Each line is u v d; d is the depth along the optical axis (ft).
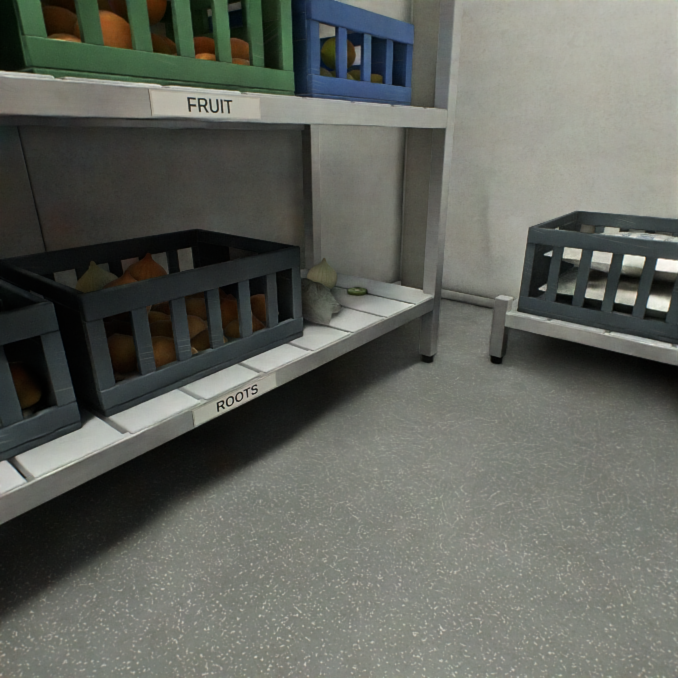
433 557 2.197
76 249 2.796
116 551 2.230
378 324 3.319
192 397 2.338
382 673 1.721
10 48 1.704
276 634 1.856
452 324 4.945
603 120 4.293
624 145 4.251
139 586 2.056
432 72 5.015
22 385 1.994
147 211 3.401
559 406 3.432
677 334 3.242
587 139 4.412
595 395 3.578
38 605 1.972
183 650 1.799
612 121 4.254
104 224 3.196
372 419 3.275
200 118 1.951
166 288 2.235
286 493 2.593
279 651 1.795
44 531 2.344
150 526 2.373
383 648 1.805
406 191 5.603
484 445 2.997
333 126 4.610
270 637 1.845
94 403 2.194
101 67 1.811
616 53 4.098
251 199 4.071
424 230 5.604
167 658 1.771
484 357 4.200
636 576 2.101
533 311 3.806
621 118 4.207
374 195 5.350
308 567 2.146
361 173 5.091
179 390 2.465
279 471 2.765
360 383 3.756
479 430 3.151
